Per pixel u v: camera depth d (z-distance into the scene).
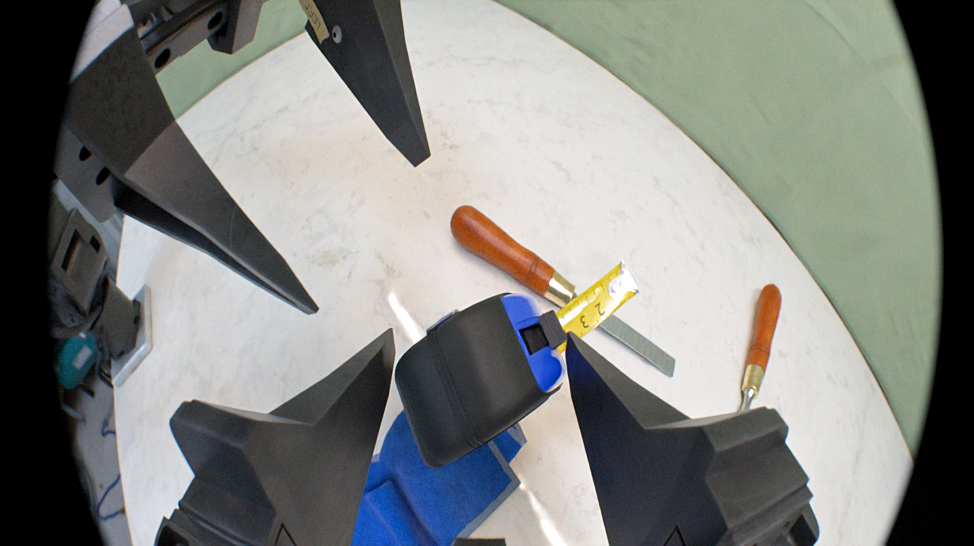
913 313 0.174
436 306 0.278
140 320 0.213
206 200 0.052
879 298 0.230
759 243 0.351
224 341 0.237
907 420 0.185
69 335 0.090
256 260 0.063
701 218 0.359
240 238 0.060
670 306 0.294
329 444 0.072
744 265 0.329
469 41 0.525
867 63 0.165
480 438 0.099
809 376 0.257
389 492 0.175
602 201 0.354
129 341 0.190
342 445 0.078
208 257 0.278
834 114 0.233
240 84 0.461
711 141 0.420
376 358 0.102
